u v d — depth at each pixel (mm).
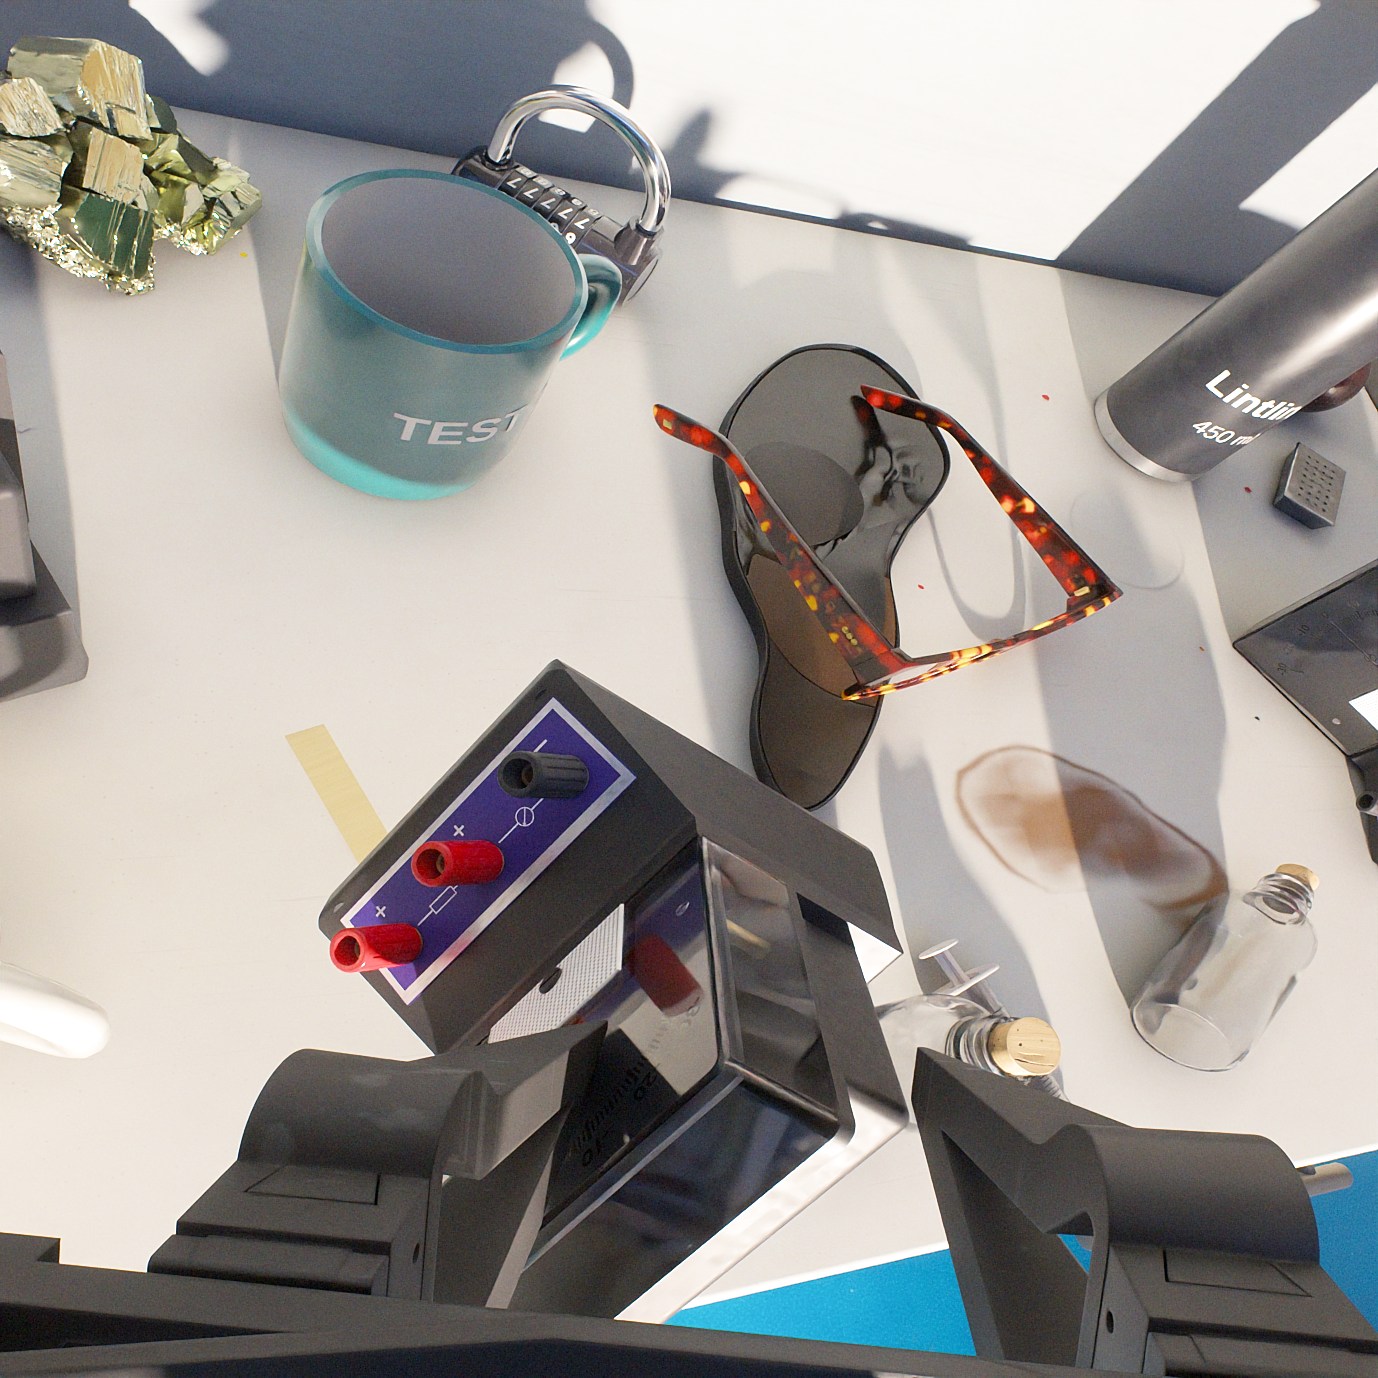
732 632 436
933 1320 1104
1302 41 517
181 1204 291
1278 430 635
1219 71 526
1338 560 600
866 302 556
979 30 486
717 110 505
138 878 322
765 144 527
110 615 354
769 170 542
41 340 388
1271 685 535
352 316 328
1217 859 473
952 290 586
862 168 550
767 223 557
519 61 468
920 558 490
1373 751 517
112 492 372
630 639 418
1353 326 472
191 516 378
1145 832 465
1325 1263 1289
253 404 406
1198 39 507
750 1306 1050
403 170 355
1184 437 543
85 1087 295
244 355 414
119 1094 297
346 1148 119
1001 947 415
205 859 331
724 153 529
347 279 386
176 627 359
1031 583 508
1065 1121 147
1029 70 510
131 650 351
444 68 466
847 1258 345
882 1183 360
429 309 413
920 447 513
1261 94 543
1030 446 551
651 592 431
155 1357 80
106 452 378
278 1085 123
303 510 394
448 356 333
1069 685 488
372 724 368
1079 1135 123
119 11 423
